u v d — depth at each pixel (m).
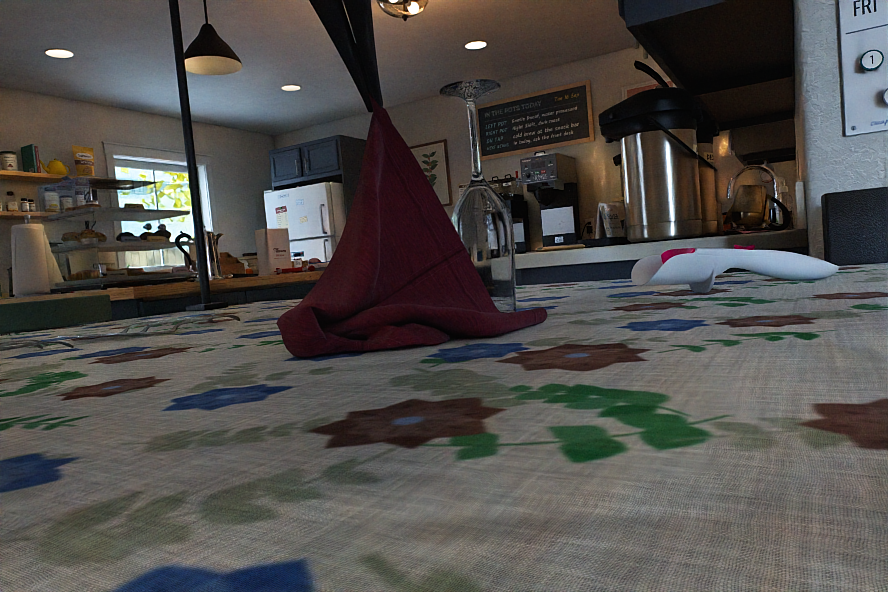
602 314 0.514
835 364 0.251
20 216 4.364
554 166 4.661
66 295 2.275
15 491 0.181
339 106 5.804
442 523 0.132
